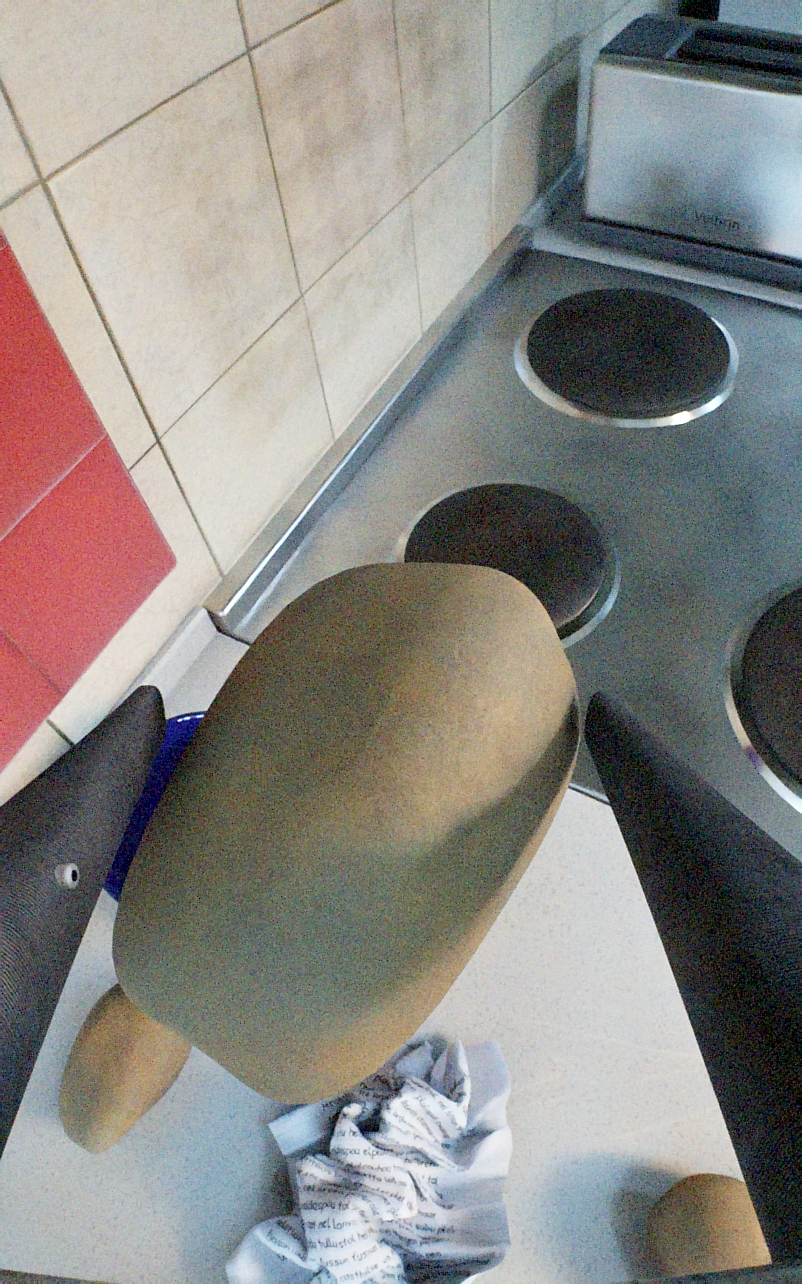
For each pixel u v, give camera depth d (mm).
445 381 674
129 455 413
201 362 437
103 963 415
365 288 563
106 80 309
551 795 110
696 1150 339
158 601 480
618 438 614
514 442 622
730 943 69
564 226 809
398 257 589
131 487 345
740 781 443
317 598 108
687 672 487
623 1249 319
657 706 475
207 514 493
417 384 658
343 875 91
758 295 711
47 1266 329
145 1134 364
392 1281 297
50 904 73
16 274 255
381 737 93
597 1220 327
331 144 464
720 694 476
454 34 535
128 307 373
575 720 116
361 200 516
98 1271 327
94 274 347
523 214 773
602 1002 383
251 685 104
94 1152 327
